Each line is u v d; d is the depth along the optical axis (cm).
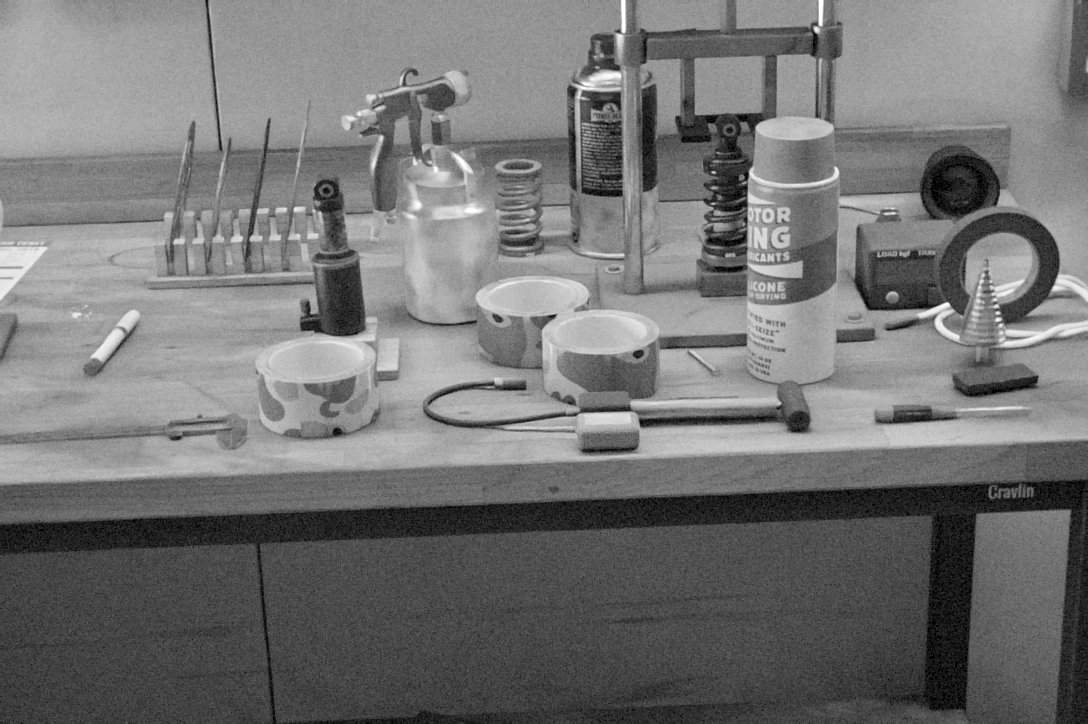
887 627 284.5
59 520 195.4
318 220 208.7
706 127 219.3
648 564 279.4
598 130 235.4
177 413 206.3
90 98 252.4
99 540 200.6
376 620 281.2
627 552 278.6
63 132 253.9
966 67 255.0
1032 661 287.4
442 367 214.6
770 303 205.7
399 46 251.4
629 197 222.6
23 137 253.9
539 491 196.1
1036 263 219.2
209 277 236.0
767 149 200.8
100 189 254.7
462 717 282.2
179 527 200.4
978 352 211.6
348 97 253.5
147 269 242.0
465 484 195.5
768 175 201.5
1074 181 261.1
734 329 217.5
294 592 279.1
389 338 221.8
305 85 252.8
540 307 221.6
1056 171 260.5
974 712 290.2
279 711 286.0
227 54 251.0
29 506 194.7
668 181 257.0
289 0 248.8
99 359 216.0
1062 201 262.0
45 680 282.8
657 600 281.6
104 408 207.8
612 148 235.9
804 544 279.2
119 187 254.7
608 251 240.7
